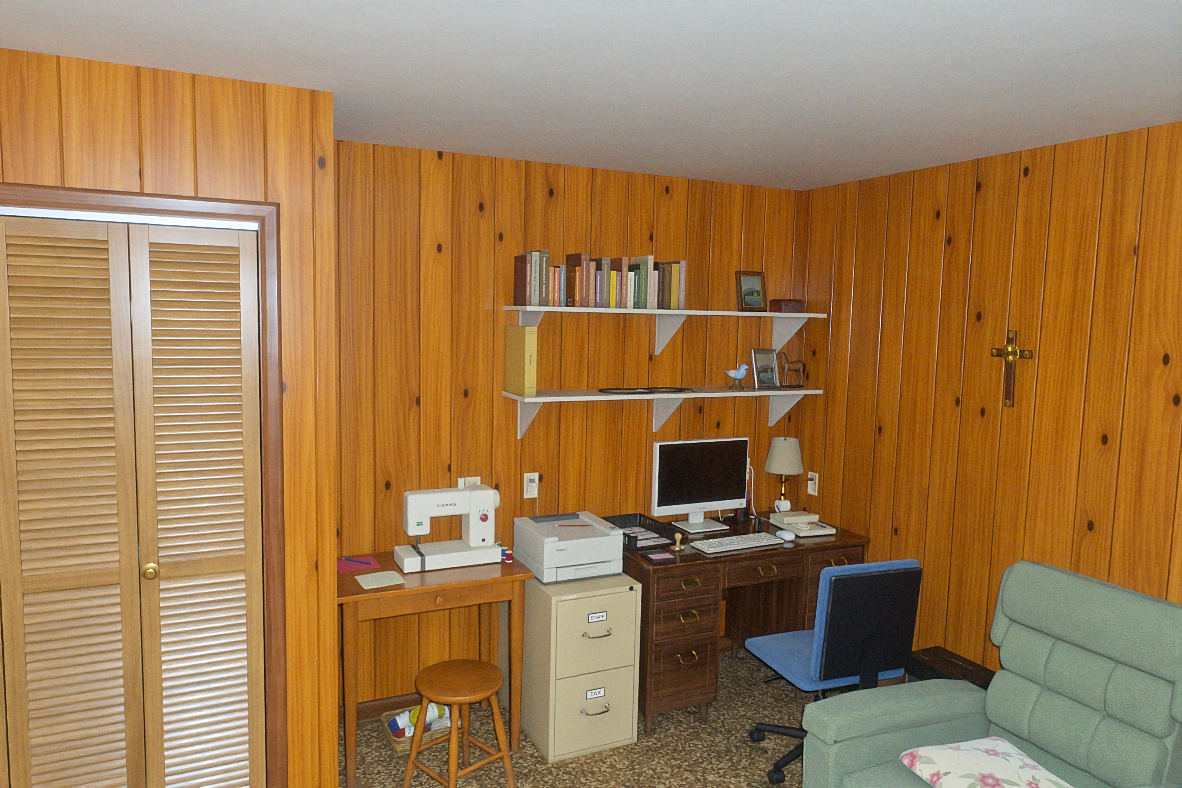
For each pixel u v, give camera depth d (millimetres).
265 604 2586
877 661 2978
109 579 2399
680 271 3685
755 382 4038
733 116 2710
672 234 3955
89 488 2365
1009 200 3190
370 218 3326
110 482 2377
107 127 2275
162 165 2342
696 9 1768
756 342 4239
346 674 2967
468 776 3120
